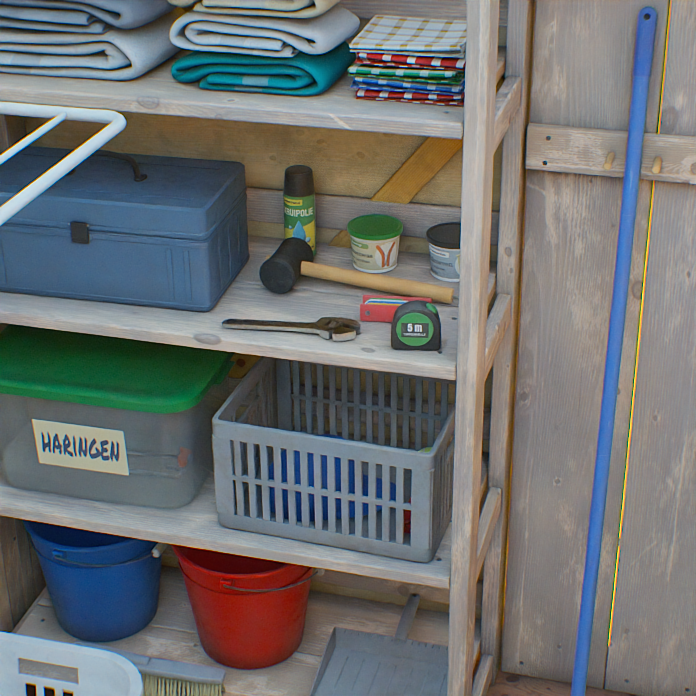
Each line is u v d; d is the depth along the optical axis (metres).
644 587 2.500
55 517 2.336
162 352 2.360
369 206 2.325
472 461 2.063
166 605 2.707
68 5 1.978
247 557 2.665
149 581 2.591
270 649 2.516
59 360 2.339
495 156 2.242
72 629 2.608
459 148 2.239
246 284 2.252
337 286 2.239
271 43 1.905
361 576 2.679
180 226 2.101
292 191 2.277
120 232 2.130
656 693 2.598
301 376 2.531
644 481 2.402
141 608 2.605
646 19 2.044
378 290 2.225
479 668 2.574
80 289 2.194
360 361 2.037
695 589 2.472
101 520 2.319
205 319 2.143
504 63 2.097
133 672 2.282
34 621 2.667
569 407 2.378
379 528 2.274
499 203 2.277
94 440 2.295
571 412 2.381
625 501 2.431
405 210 2.311
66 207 2.133
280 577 2.425
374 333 2.096
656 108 2.108
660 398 2.323
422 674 2.518
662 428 2.347
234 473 2.243
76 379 2.281
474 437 2.045
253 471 2.224
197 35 1.942
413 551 2.195
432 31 1.956
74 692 2.354
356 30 2.001
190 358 2.340
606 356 2.185
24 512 2.351
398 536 2.193
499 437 2.393
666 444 2.359
